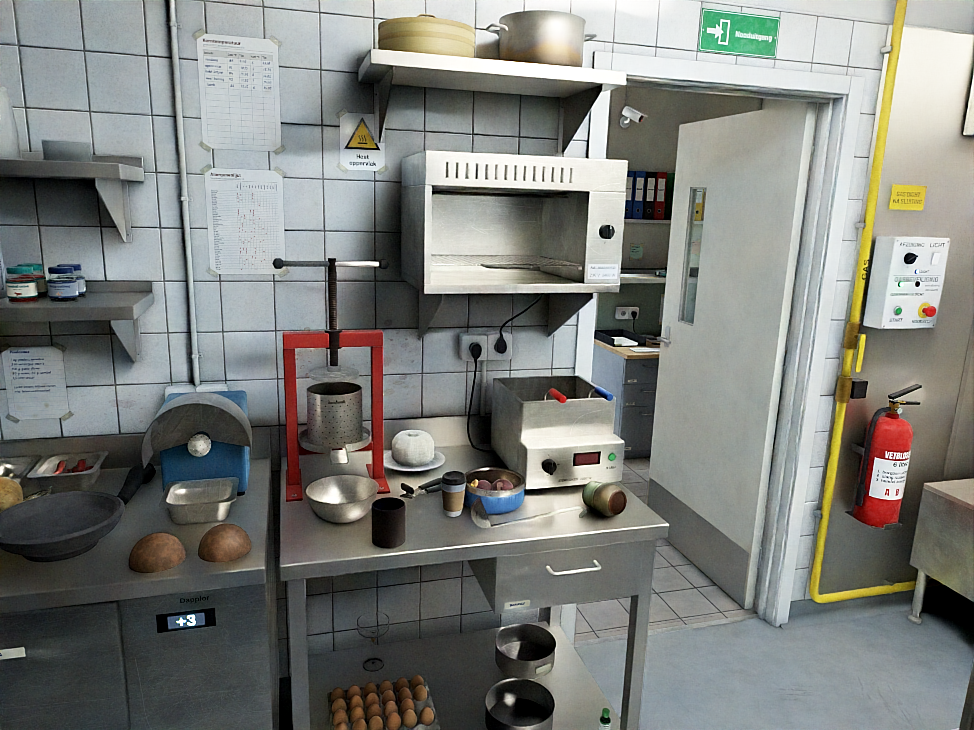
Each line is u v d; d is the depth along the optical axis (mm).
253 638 1587
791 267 2712
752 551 2979
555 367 2394
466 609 2512
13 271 1691
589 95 2011
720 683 2569
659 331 5344
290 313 2111
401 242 2146
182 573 1501
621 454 2018
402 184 2092
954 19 2526
